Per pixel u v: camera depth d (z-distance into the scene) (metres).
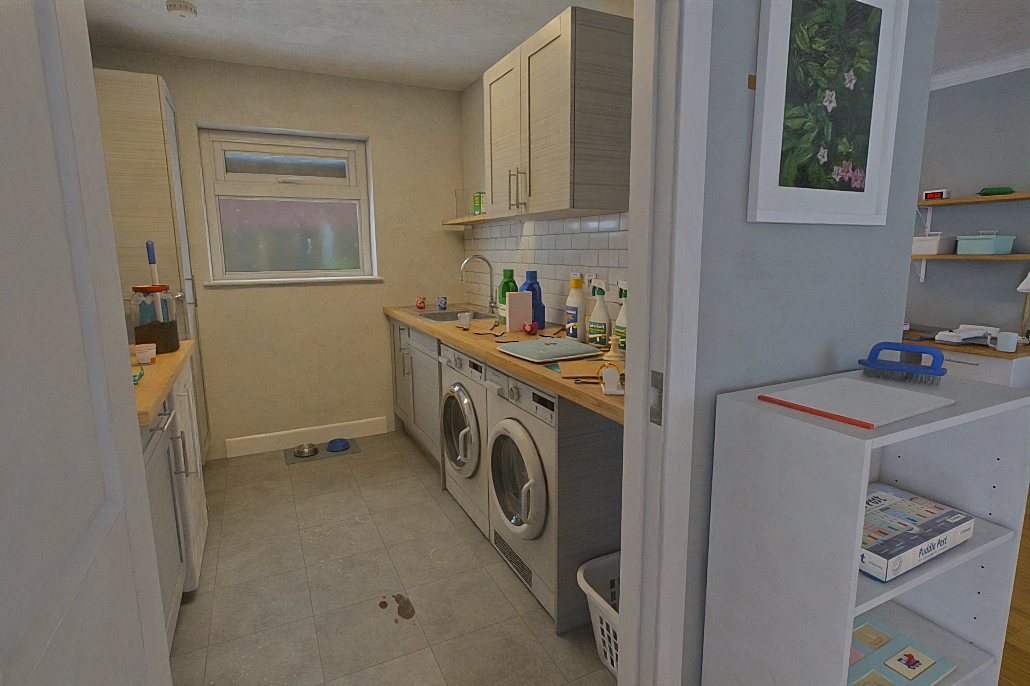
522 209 2.317
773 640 1.016
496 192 2.563
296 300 3.443
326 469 3.190
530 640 1.780
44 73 0.486
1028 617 1.867
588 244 2.454
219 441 3.362
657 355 1.062
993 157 3.242
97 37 2.727
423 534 2.450
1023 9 2.508
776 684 1.018
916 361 3.666
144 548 0.642
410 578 2.123
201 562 2.153
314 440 3.605
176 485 1.870
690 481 1.125
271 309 3.386
